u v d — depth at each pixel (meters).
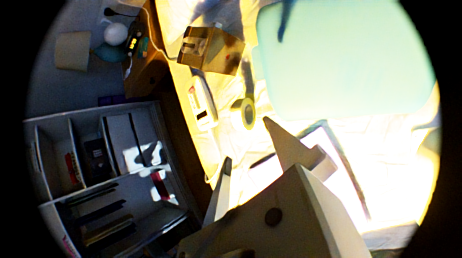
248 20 0.241
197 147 0.384
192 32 0.204
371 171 0.172
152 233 0.951
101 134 1.067
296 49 0.166
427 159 0.088
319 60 0.153
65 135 0.874
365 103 0.134
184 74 0.359
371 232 0.169
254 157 0.294
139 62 0.559
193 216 1.289
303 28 0.153
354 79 0.134
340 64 0.139
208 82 0.321
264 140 0.276
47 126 0.581
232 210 0.058
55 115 0.572
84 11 0.341
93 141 0.934
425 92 0.079
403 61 0.089
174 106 1.286
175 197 1.453
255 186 0.305
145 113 1.335
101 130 1.029
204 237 0.063
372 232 0.168
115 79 1.012
